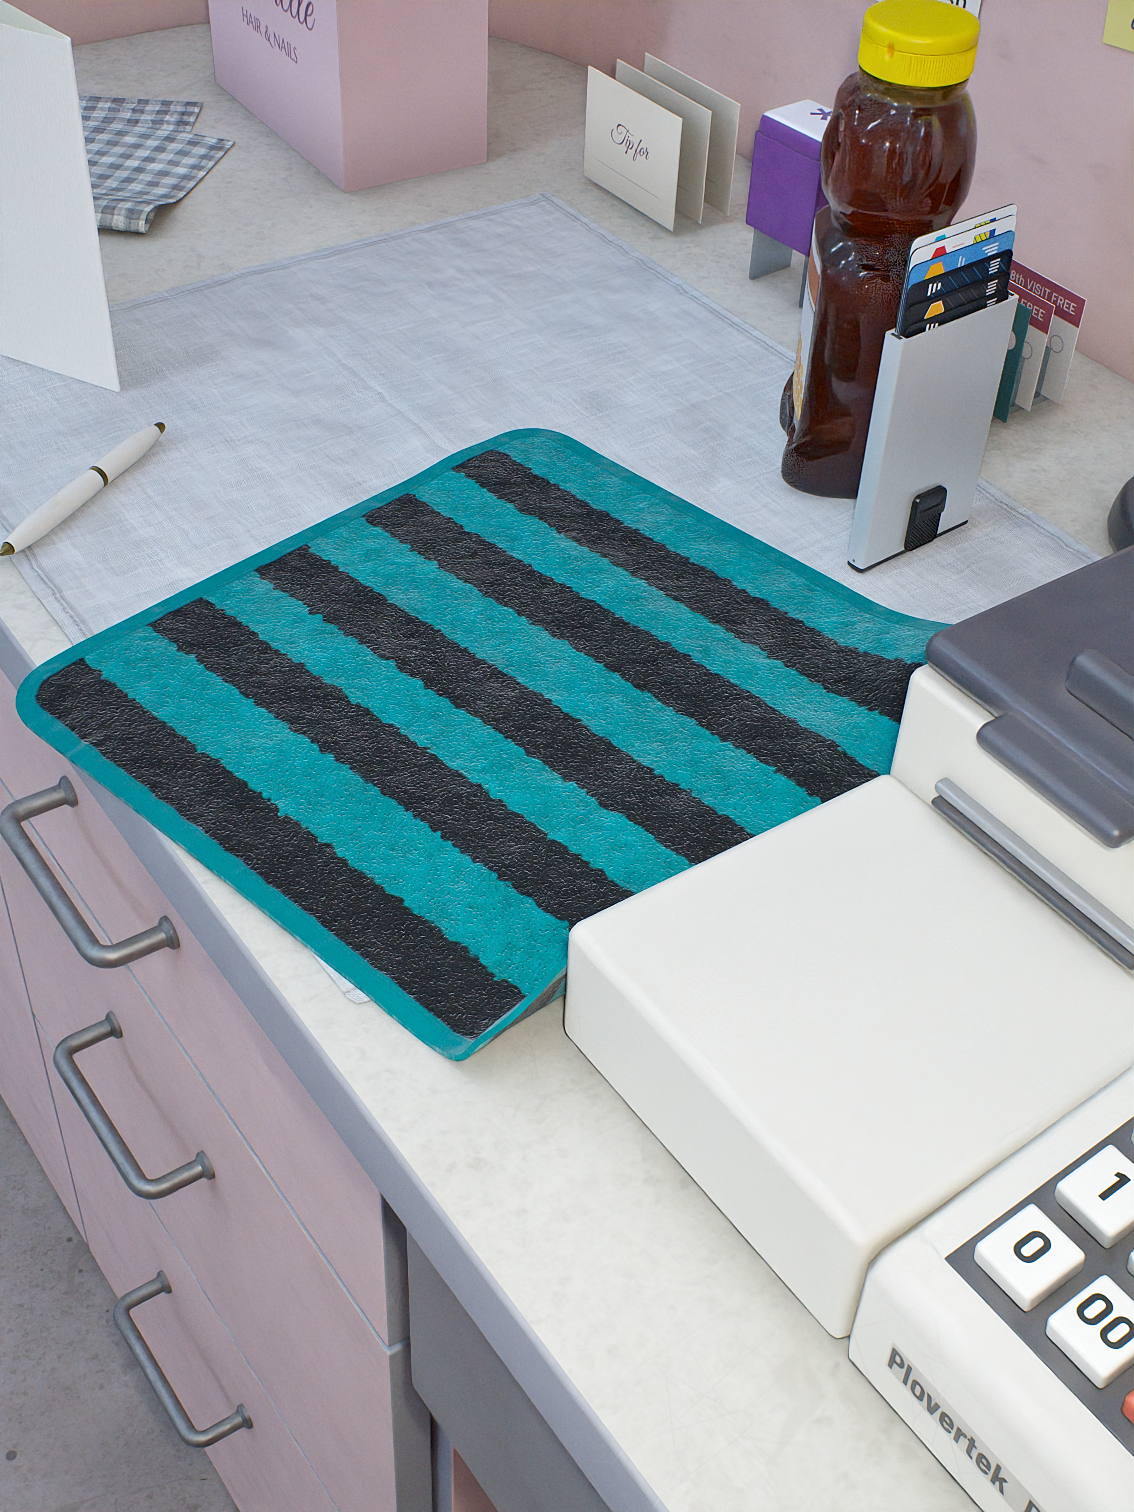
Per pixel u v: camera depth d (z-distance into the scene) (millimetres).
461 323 843
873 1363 439
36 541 696
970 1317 413
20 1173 1385
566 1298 465
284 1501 954
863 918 500
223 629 661
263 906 559
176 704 628
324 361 810
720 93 995
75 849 799
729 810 600
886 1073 460
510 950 550
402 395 791
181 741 614
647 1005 475
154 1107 861
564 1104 511
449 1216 482
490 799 598
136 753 609
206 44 1088
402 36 912
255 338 825
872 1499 428
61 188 729
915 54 632
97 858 769
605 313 856
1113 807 469
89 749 611
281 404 783
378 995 534
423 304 855
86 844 777
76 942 698
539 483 741
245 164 965
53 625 664
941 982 484
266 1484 981
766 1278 472
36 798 754
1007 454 778
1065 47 794
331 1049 522
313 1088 539
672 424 783
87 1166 1098
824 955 490
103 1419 1240
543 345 831
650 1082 486
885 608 686
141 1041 831
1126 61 770
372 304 853
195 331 827
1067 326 783
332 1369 750
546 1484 512
